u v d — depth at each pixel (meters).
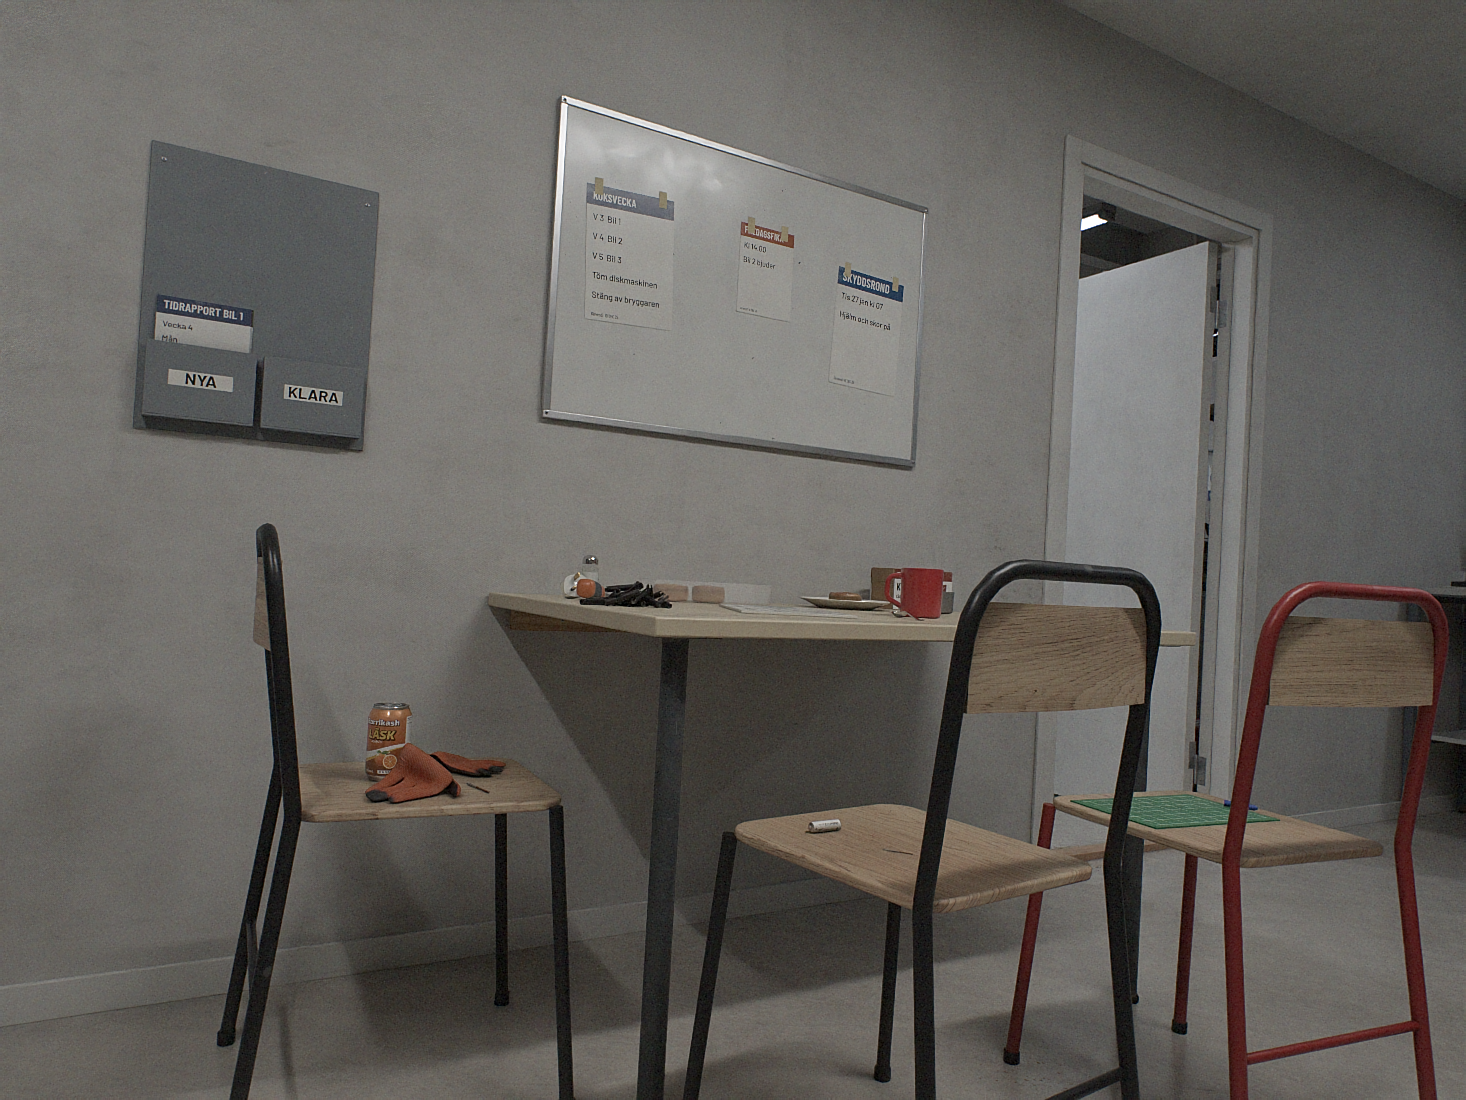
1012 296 2.773
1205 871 2.941
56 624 1.658
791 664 2.410
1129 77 3.012
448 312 1.981
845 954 2.133
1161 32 2.977
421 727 1.964
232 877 1.797
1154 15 2.892
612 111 2.138
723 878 1.362
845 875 1.189
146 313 1.713
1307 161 3.497
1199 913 2.545
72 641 1.670
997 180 2.739
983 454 2.724
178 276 1.737
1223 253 3.444
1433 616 1.430
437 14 1.963
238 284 1.785
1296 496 3.487
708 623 1.404
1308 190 3.502
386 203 1.919
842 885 2.482
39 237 1.640
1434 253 3.954
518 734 2.065
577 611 1.606
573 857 2.130
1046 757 2.847
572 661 2.124
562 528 2.108
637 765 2.204
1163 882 2.804
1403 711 3.874
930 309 2.621
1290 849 1.419
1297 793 3.512
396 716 1.526
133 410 1.710
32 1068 1.497
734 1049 1.679
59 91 1.651
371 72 1.902
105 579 1.693
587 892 2.147
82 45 1.667
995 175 2.735
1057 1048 1.749
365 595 1.907
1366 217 3.696
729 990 1.915
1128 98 3.011
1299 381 3.488
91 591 1.683
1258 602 3.380
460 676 2.002
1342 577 3.643
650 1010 1.428
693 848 2.279
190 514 1.756
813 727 2.446
